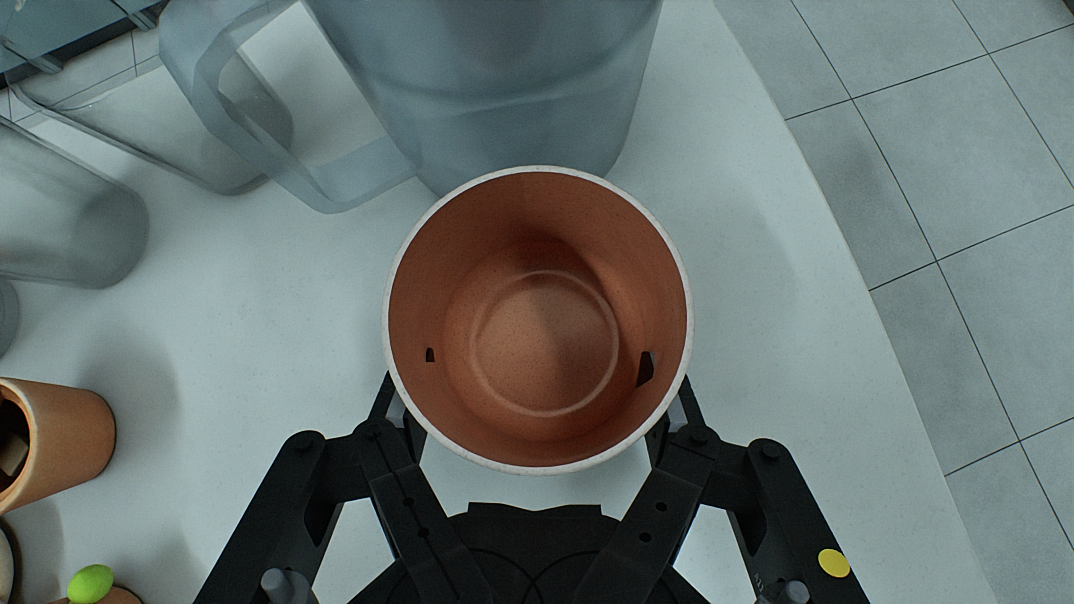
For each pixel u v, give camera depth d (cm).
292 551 10.3
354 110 22.4
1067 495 80.1
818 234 20.0
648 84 21.6
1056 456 81.4
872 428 18.5
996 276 87.8
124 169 22.9
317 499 12.6
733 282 19.9
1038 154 91.4
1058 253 87.7
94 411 19.4
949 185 91.6
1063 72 94.1
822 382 19.0
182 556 19.4
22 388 16.7
